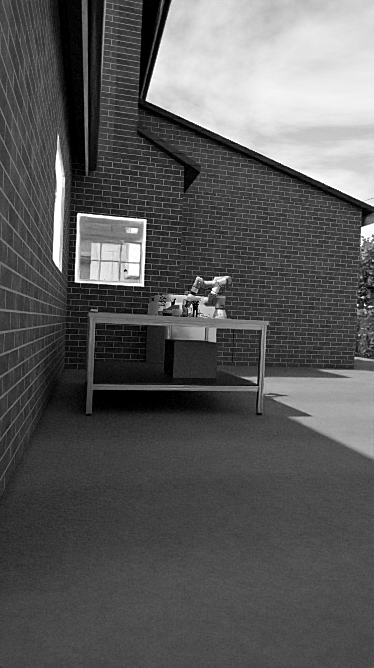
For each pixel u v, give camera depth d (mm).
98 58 3262
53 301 3588
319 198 7519
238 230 7224
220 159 7121
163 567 1193
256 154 7146
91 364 3015
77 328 5747
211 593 1088
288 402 3925
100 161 5745
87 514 1496
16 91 1591
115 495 1669
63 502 1584
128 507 1567
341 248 7638
